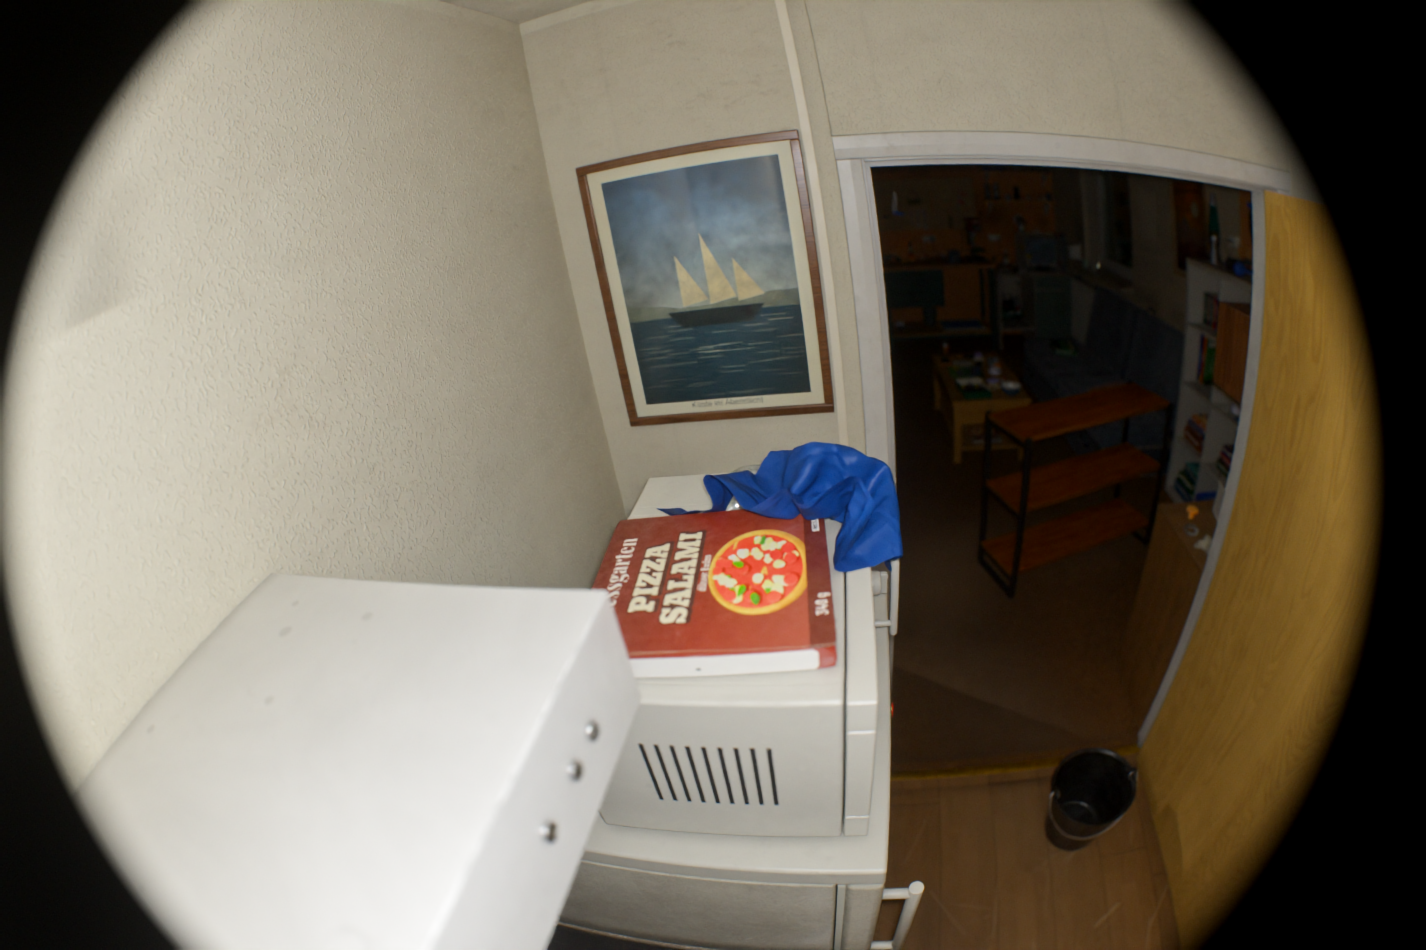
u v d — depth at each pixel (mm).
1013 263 5777
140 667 366
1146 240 3423
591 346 1378
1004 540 2822
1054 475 2620
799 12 930
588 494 1366
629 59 1043
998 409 3626
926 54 917
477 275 961
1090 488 2460
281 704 361
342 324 666
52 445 291
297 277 585
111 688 328
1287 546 910
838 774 568
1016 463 3719
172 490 428
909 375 5424
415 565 797
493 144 984
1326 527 753
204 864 226
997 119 946
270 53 465
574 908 829
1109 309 3915
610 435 1478
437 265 854
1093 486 2465
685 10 969
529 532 1110
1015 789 1764
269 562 548
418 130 774
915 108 980
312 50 530
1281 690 868
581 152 1163
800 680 551
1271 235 822
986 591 2734
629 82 1069
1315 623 769
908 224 5860
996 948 1257
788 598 615
